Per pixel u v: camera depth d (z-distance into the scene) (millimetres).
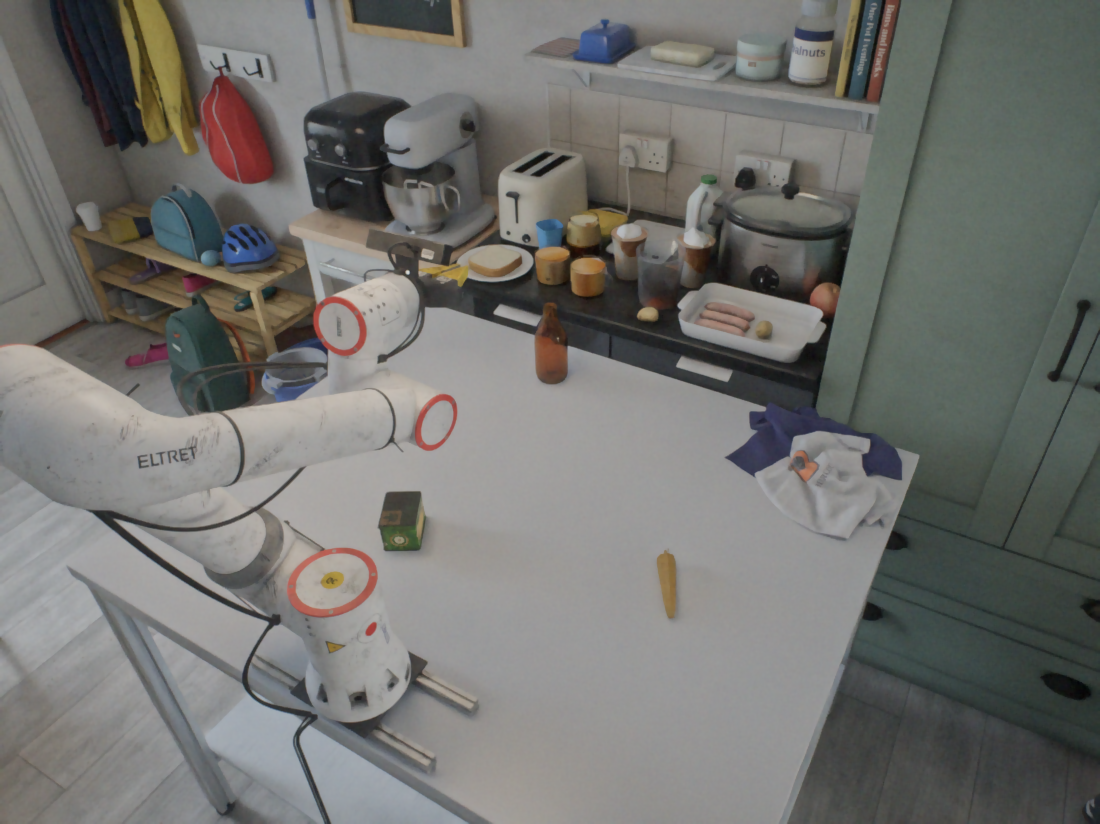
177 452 778
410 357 1924
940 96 1374
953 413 1676
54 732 2131
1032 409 1582
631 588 1374
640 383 1832
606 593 1366
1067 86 1281
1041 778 2002
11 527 2717
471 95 2515
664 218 2396
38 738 2119
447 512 1520
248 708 1917
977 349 1579
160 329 3563
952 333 1586
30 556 2614
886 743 2078
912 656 2098
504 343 1966
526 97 2425
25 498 2825
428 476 1599
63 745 2102
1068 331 1471
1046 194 1377
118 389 3321
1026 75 1299
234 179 3057
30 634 2376
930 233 1504
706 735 1164
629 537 1465
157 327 3576
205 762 1843
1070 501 1647
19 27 3094
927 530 1855
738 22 2019
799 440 1636
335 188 2407
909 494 1826
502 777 1119
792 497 1521
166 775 2036
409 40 2517
